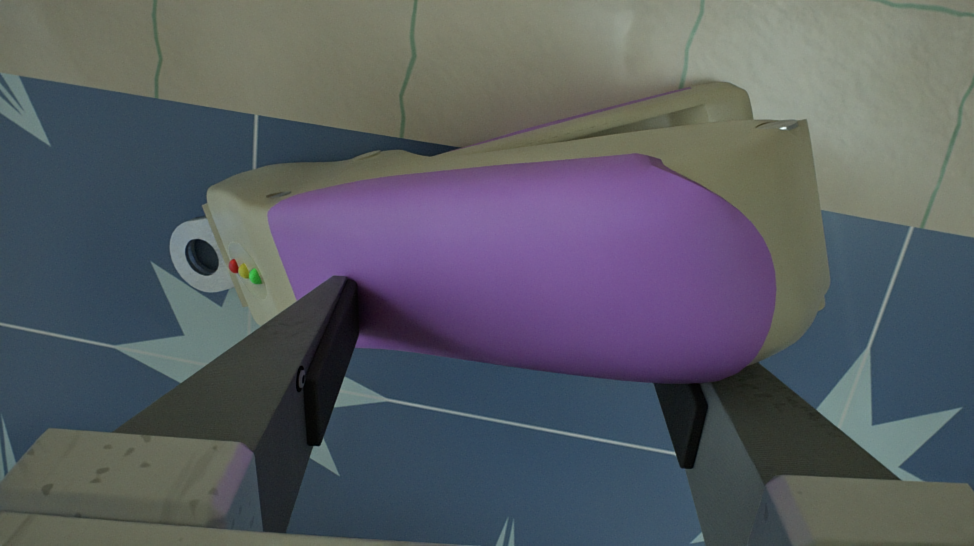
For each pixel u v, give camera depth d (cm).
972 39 16.2
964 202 17.5
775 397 9.8
